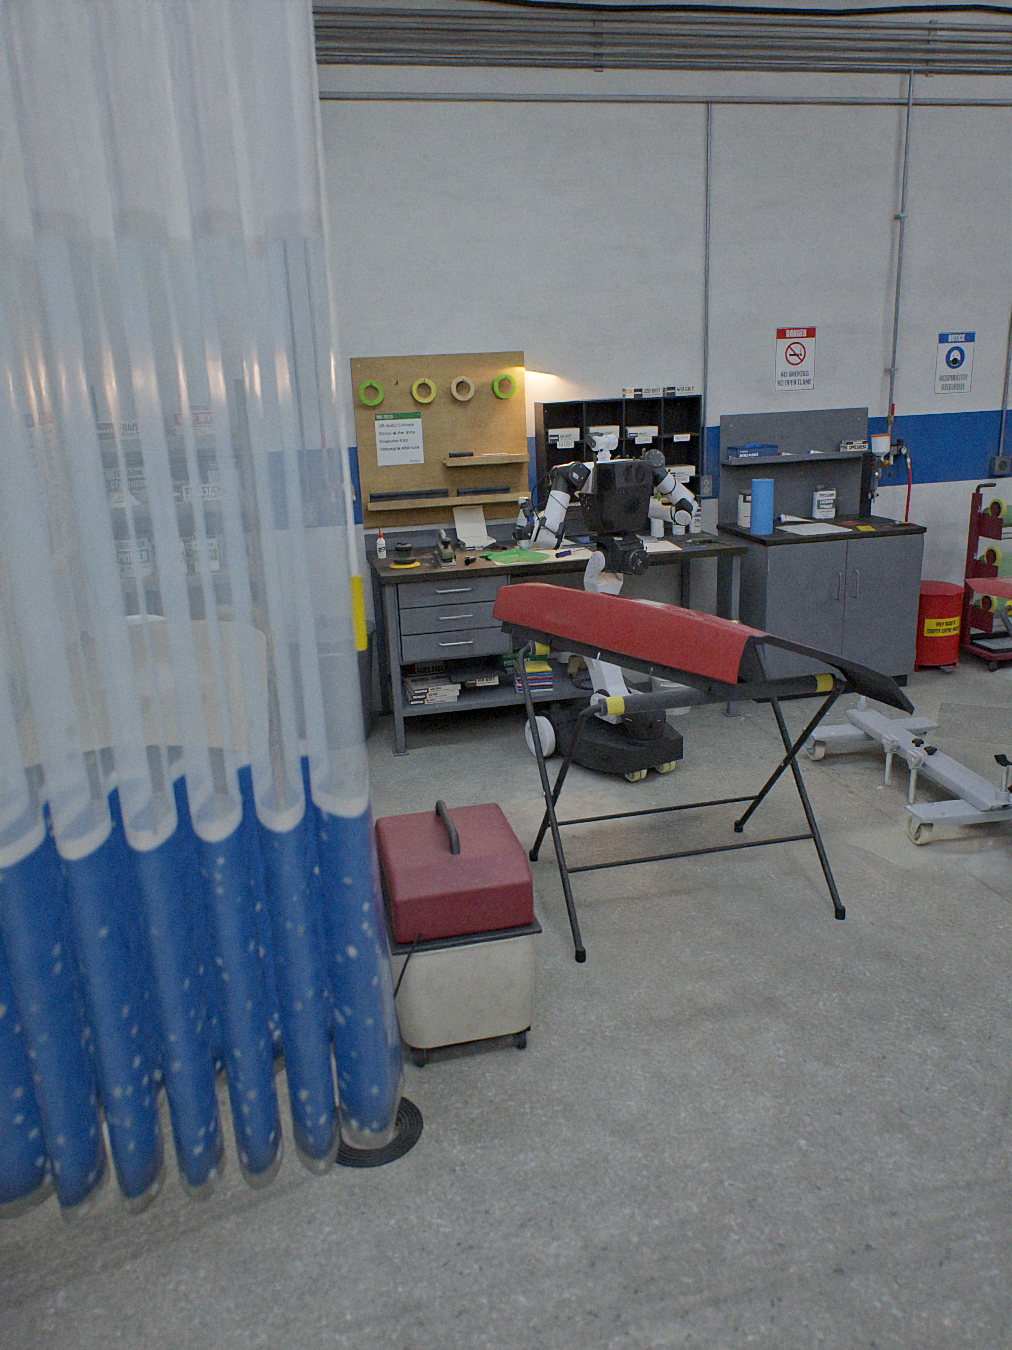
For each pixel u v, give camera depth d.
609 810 4.337
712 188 5.372
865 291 5.703
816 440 5.843
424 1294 2.103
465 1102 2.648
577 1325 2.021
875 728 4.576
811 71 5.322
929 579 6.283
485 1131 2.544
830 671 5.570
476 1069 2.771
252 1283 2.145
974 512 5.933
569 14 4.960
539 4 4.922
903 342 5.833
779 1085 2.660
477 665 5.301
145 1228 2.297
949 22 5.409
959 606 5.929
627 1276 2.124
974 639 6.307
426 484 5.438
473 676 5.137
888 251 5.671
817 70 5.327
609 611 3.363
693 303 5.512
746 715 5.413
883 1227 2.216
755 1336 1.982
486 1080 2.726
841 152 5.468
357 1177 2.416
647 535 5.573
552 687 5.228
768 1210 2.273
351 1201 2.347
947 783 4.033
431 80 4.946
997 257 5.820
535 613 3.649
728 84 5.250
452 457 5.355
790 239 5.534
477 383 5.356
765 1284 2.092
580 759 4.741
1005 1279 2.080
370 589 5.545
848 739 4.673
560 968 3.217
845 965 3.169
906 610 5.572
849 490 5.971
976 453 6.123
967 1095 2.596
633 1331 2.003
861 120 5.446
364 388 5.215
